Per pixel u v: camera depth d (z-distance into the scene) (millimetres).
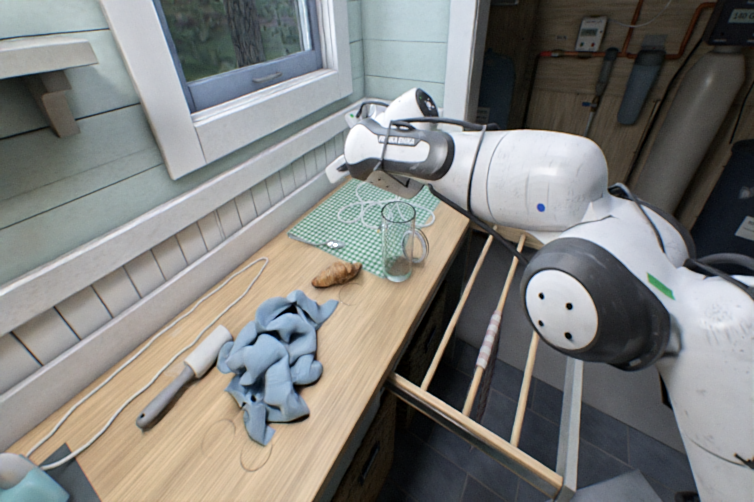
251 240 1046
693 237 1898
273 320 793
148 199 767
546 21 2091
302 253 1060
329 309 867
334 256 1040
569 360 831
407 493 1354
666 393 327
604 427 1515
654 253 297
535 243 1186
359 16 1285
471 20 1065
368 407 690
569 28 2043
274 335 795
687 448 297
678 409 292
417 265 988
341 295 909
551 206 343
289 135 1109
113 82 662
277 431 638
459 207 442
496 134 416
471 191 421
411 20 1193
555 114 2301
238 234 996
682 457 1418
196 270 898
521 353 1822
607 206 341
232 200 969
